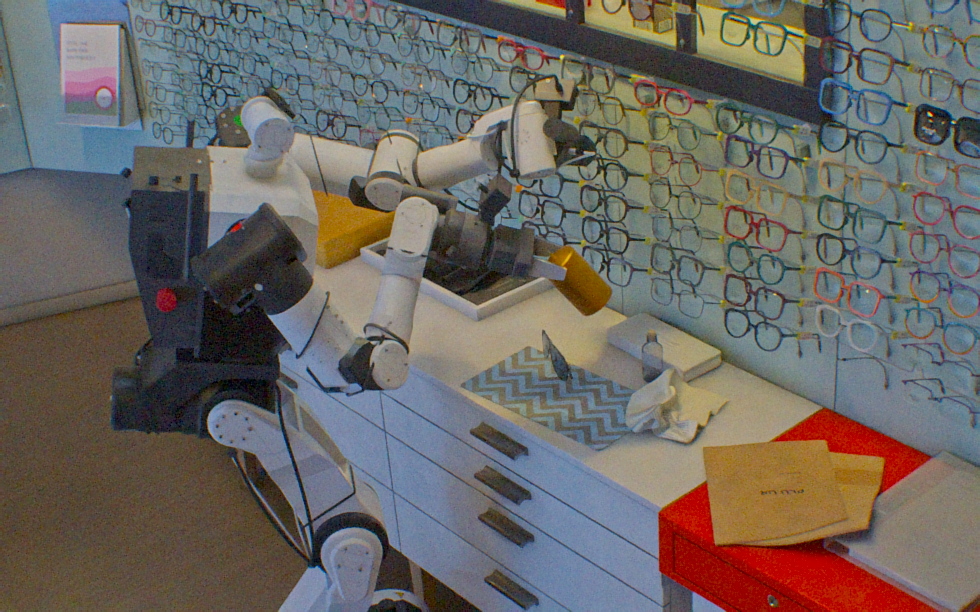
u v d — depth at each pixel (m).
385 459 3.079
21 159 4.528
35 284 4.773
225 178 2.281
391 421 2.995
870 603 2.115
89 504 3.826
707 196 2.645
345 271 3.224
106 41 4.163
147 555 3.610
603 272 2.966
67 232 4.733
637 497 2.413
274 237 2.109
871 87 2.257
